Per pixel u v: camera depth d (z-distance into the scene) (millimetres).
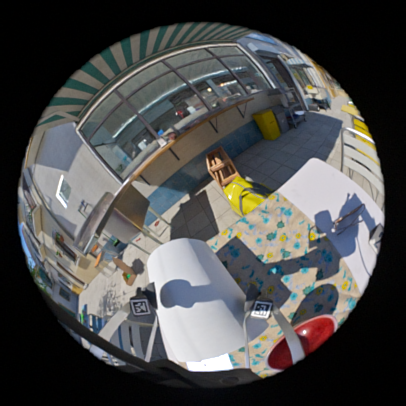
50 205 1177
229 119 1773
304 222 202
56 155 860
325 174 209
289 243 201
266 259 214
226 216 1395
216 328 76
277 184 1219
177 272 151
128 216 1104
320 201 193
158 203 2222
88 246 640
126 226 1116
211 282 138
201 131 1793
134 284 1467
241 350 85
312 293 99
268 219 271
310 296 98
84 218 1818
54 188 1131
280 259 194
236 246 279
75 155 1179
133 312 69
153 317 904
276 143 1716
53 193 1151
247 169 1728
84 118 922
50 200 1139
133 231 1167
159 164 1890
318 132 1144
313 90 919
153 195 2119
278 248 212
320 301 72
